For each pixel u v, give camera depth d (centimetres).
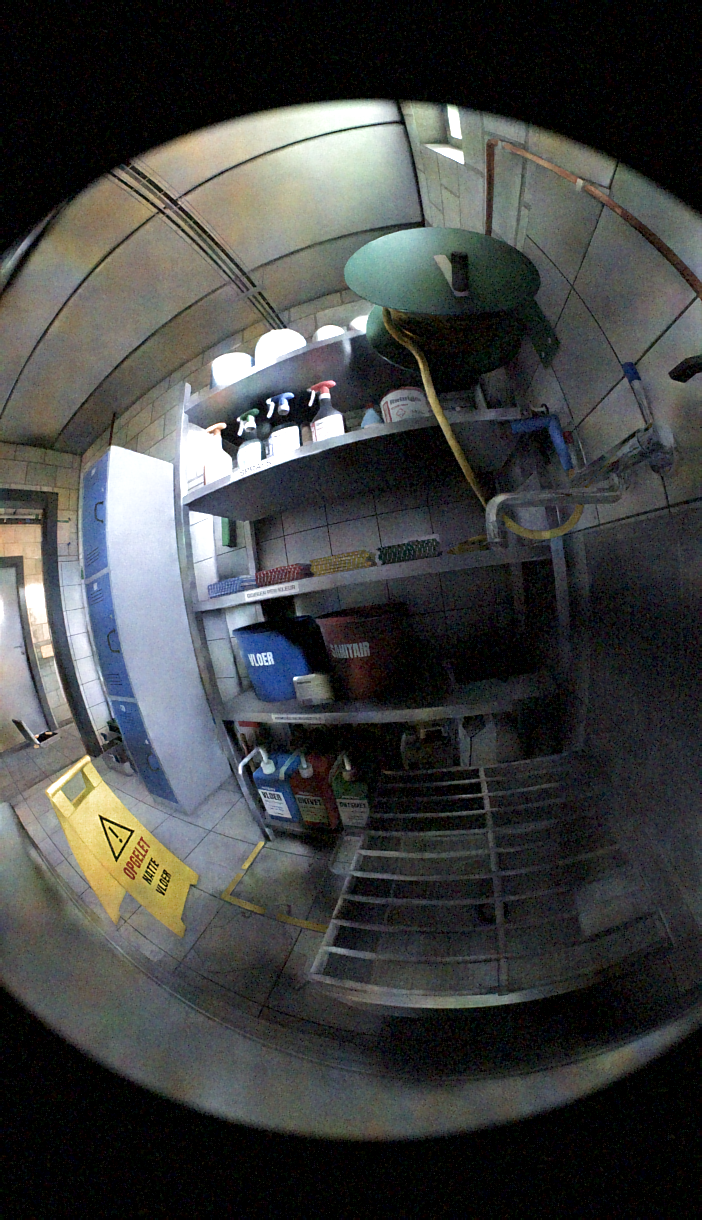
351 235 52.0
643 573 31.3
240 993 27.2
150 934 37.7
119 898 44.4
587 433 36.7
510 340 37.1
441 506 101.7
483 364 39.8
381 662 80.7
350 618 76.3
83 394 88.6
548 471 54.5
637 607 33.9
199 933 45.0
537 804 41.2
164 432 122.9
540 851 48.7
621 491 26.2
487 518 31.3
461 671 81.9
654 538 27.1
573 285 17.4
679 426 16.0
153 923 42.7
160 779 103.5
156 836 86.8
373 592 112.3
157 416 122.4
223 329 97.7
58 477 127.2
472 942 30.8
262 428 99.0
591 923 23.3
